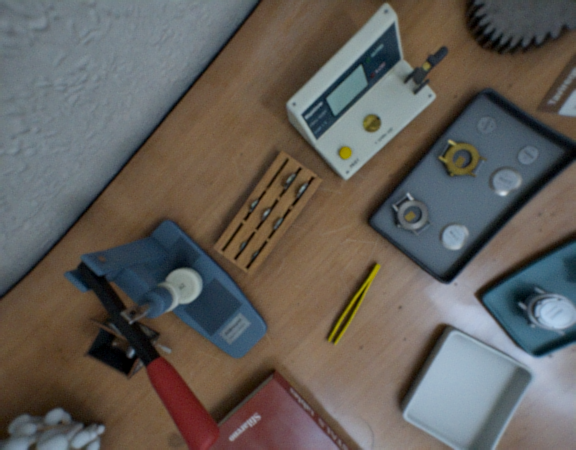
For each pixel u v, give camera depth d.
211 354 0.452
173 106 0.443
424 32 0.401
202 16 0.362
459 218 0.411
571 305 0.388
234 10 0.398
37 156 0.329
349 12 0.404
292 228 0.430
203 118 0.426
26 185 0.347
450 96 0.404
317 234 0.429
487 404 0.428
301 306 0.438
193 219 0.438
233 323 0.430
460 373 0.427
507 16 0.380
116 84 0.335
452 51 0.400
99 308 0.457
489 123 0.399
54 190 0.383
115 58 0.312
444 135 0.393
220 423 0.450
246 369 0.451
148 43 0.330
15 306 0.464
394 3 0.400
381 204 0.411
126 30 0.302
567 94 0.397
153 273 0.431
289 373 0.447
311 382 0.446
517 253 0.414
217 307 0.429
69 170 0.376
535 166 0.401
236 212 0.434
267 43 0.413
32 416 0.475
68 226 0.462
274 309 0.441
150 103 0.399
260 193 0.410
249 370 0.450
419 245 0.417
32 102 0.287
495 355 0.423
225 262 0.440
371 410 0.443
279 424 0.426
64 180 0.382
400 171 0.415
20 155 0.316
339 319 0.430
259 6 0.410
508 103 0.387
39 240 0.436
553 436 0.430
